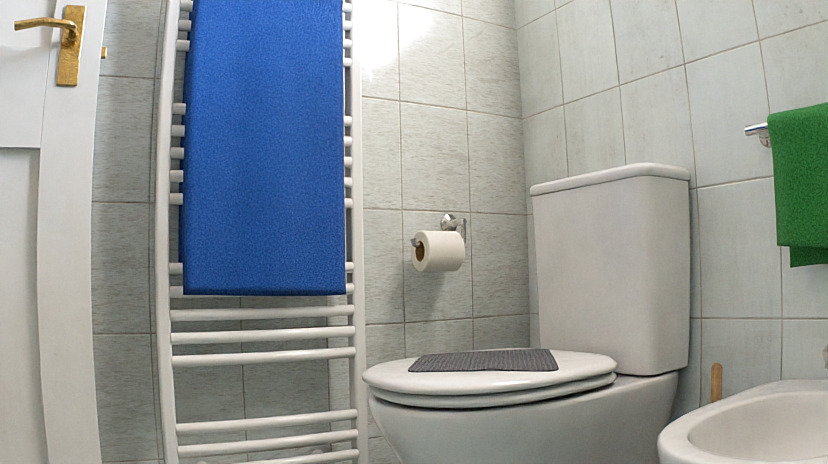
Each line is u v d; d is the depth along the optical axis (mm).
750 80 1043
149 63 1212
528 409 933
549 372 960
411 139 1514
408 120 1513
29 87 945
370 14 1479
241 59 1198
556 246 1318
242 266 1176
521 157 1680
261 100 1210
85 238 994
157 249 1118
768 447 808
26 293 941
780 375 981
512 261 1643
